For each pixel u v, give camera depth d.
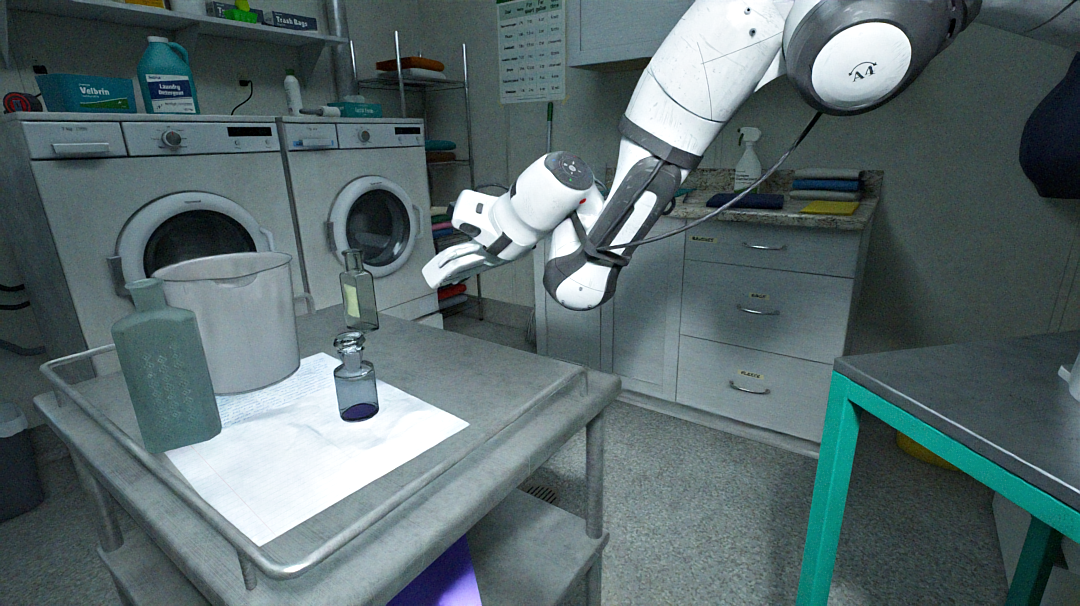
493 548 0.724
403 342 0.812
